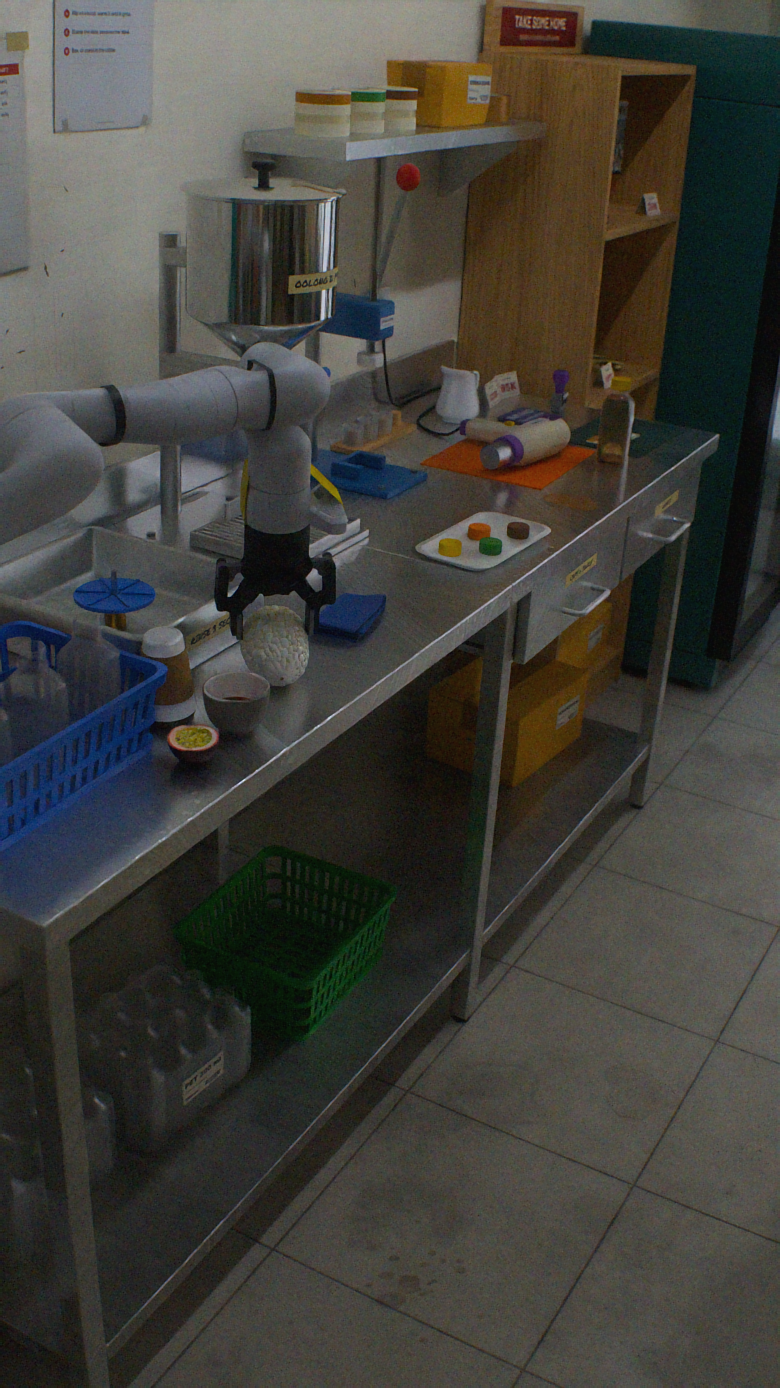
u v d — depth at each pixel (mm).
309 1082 2072
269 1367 1807
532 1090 2321
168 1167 1902
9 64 1723
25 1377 1763
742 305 3231
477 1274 1968
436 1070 2355
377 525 2210
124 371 2111
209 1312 1882
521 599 2134
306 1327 1870
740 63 3020
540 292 2917
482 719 2200
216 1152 1933
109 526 2149
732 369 3301
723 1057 2413
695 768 3324
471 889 2338
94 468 1298
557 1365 1830
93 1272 1544
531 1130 2237
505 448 2430
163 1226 1807
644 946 2693
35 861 1344
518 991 2554
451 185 2773
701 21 3863
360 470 2357
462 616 1914
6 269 1828
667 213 3139
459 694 2876
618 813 3126
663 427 2792
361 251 2611
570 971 2614
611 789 2888
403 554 2106
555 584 2203
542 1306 1921
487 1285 1951
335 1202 2080
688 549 3531
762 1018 2512
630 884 2879
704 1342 1870
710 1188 2135
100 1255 1755
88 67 1852
